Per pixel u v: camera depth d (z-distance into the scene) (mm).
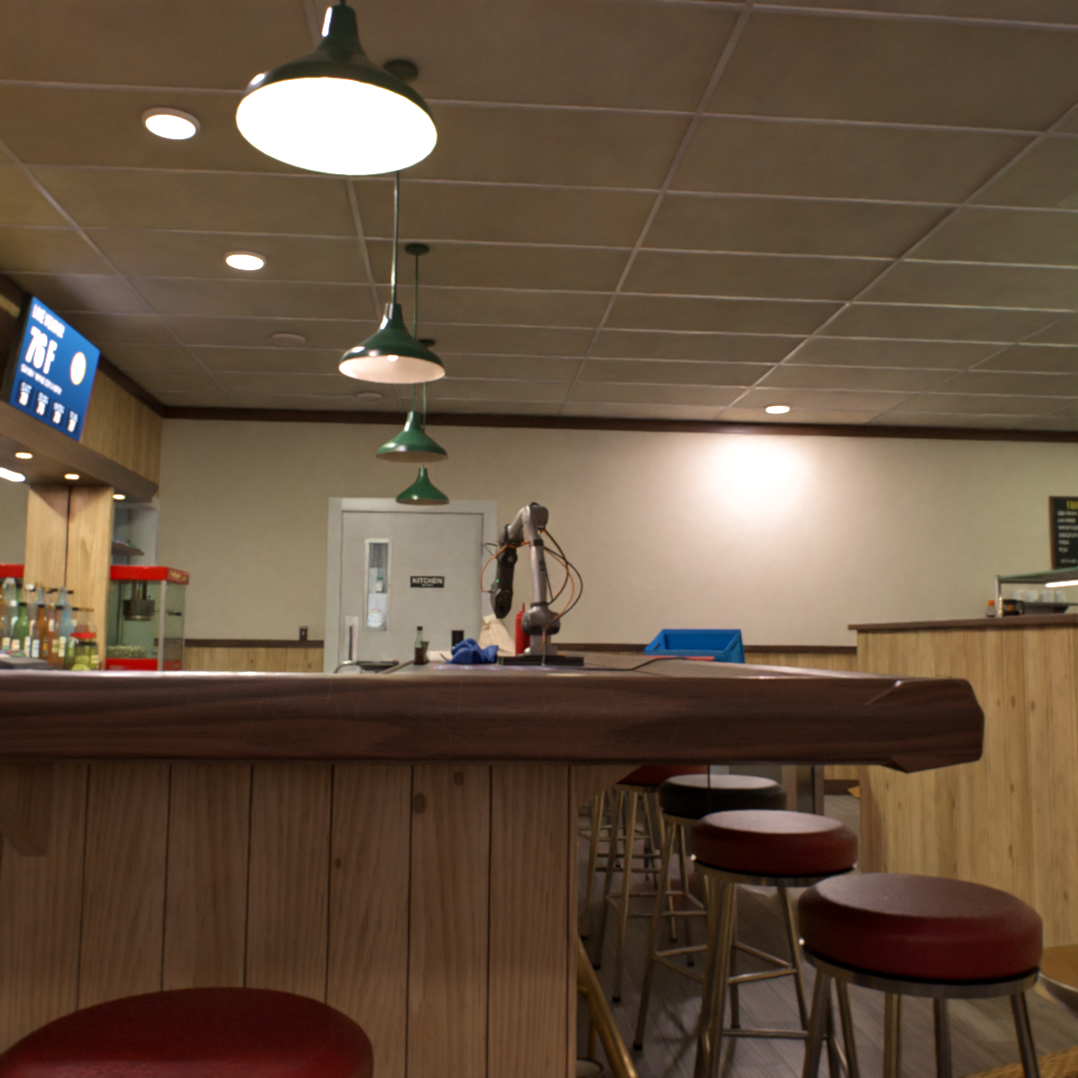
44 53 3193
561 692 1195
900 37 3066
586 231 4551
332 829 1556
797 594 8292
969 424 8383
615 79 3319
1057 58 3161
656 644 7689
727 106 3477
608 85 3355
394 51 3172
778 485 8368
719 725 1191
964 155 3799
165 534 7955
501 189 4137
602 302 5496
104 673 1173
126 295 5454
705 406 7835
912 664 4510
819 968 1576
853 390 7300
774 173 3968
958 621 4019
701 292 5322
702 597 8230
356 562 8049
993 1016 3265
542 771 1588
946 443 8513
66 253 4863
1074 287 5173
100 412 6648
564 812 1585
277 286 5297
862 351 6349
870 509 8408
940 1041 1736
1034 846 3530
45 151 3841
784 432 8395
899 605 8348
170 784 1553
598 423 8283
